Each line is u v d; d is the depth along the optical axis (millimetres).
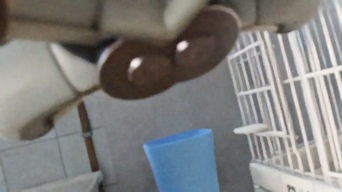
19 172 894
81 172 925
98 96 964
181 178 239
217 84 1034
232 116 1032
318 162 306
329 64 645
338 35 597
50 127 50
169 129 991
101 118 952
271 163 266
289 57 799
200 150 244
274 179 251
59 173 914
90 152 910
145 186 960
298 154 217
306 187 205
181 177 239
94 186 727
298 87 788
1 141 894
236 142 1025
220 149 1013
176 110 1002
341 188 175
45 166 909
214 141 1012
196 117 1010
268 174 260
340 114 644
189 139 241
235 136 1026
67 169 919
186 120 1004
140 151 969
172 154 238
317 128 178
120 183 948
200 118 1012
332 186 182
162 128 988
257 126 238
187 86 1016
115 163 952
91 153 910
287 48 798
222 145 1016
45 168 908
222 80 1039
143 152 970
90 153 910
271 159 295
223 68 1043
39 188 825
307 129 788
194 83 1021
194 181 241
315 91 718
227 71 1045
